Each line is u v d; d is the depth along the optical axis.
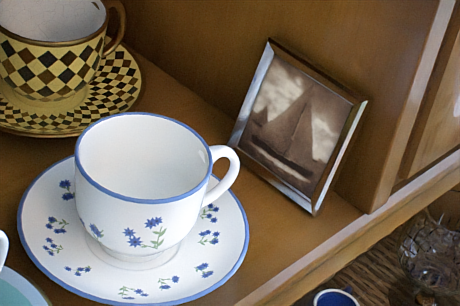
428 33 0.539
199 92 0.676
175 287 0.538
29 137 0.625
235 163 0.555
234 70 0.646
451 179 0.698
